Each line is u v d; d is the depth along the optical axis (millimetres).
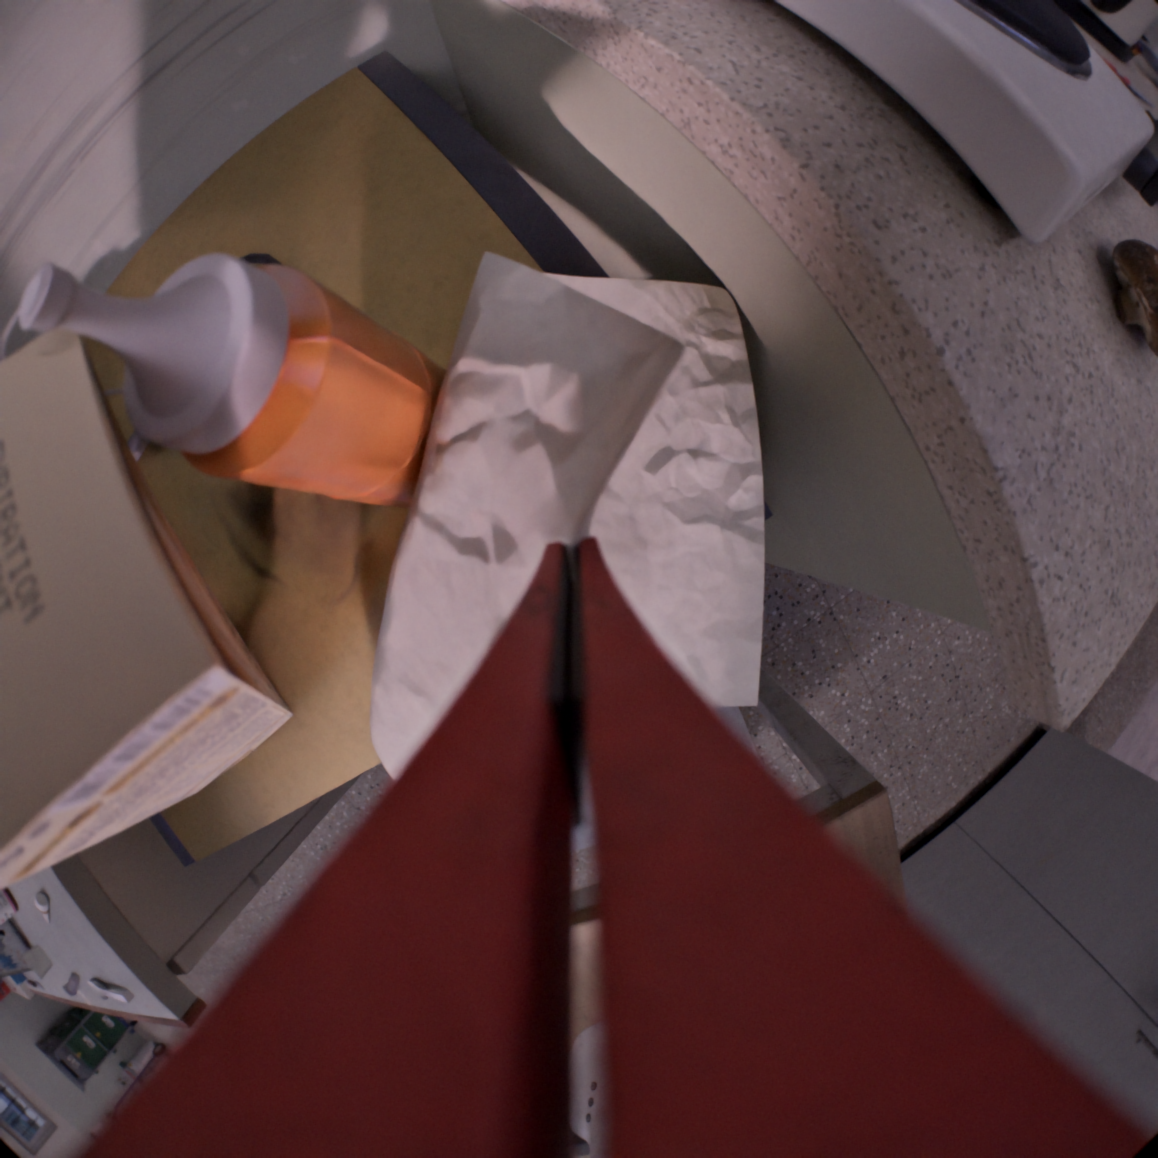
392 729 192
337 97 205
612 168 224
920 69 76
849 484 235
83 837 57
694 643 234
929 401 138
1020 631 144
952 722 1041
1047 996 371
